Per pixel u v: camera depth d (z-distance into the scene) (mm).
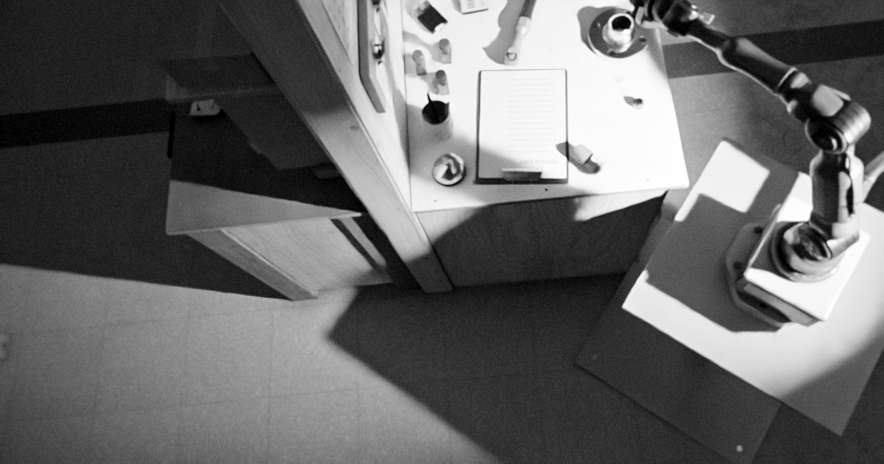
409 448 2438
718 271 1679
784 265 1472
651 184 1742
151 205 2843
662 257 1702
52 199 2889
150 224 2815
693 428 2373
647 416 2410
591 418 2422
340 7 1211
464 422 2452
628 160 1769
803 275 1462
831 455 2324
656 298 1669
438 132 1781
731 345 1618
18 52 3157
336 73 1141
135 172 2901
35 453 2542
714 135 2745
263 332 2623
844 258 1493
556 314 2554
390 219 1816
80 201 2876
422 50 1933
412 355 2546
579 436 2405
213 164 1863
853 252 1495
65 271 2775
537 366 2496
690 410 2393
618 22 1878
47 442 2552
